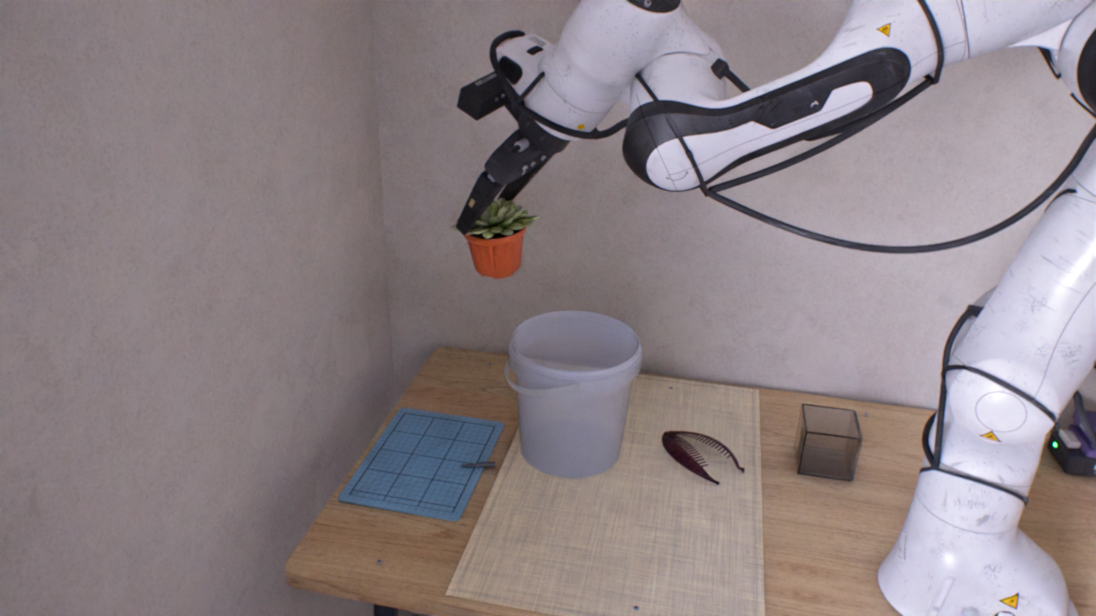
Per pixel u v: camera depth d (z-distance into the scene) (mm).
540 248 1454
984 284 1320
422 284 1534
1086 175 768
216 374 1024
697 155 764
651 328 1474
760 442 1306
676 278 1425
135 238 850
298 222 1184
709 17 1239
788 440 1313
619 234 1413
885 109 773
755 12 1223
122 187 823
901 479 1232
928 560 960
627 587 1020
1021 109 1203
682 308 1446
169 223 901
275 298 1145
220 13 947
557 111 848
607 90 827
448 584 1018
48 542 781
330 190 1271
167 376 929
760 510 1157
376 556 1057
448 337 1571
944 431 935
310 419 1295
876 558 1080
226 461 1070
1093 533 1136
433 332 1573
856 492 1201
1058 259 784
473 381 1445
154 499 932
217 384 1029
